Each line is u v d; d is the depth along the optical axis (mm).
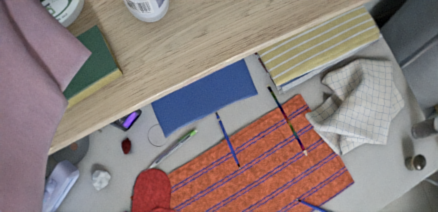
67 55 277
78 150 841
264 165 830
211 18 476
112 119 459
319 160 830
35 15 224
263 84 870
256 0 480
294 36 857
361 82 829
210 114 858
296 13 475
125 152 837
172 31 473
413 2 1208
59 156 833
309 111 852
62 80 282
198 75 463
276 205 813
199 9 478
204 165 833
